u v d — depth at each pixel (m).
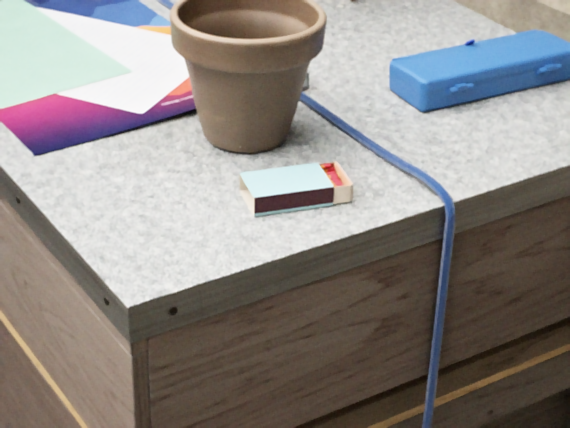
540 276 0.990
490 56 1.043
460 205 0.899
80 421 0.993
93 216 0.863
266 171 0.891
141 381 0.809
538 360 1.077
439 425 1.040
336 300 0.874
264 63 0.883
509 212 0.932
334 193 0.879
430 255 0.907
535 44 1.067
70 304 0.871
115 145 0.953
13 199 0.918
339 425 0.969
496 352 1.039
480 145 0.968
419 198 0.896
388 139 0.973
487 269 0.950
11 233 0.948
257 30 0.973
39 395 1.072
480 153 0.957
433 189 0.897
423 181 0.905
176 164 0.930
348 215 0.873
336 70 1.080
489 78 1.027
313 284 0.855
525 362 1.068
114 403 0.846
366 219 0.869
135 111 0.999
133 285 0.793
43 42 1.110
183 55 0.900
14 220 0.934
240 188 0.895
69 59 1.080
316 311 0.868
